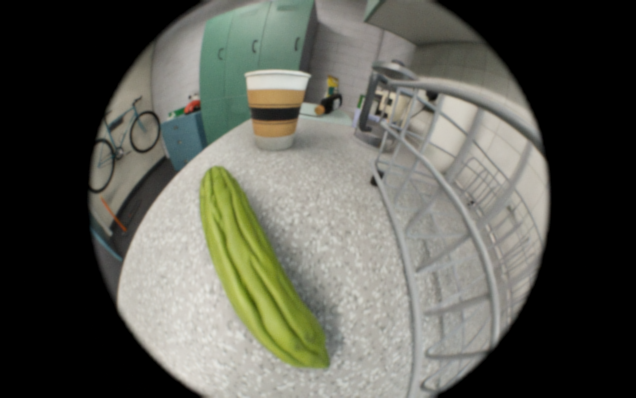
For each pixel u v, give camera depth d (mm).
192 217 91
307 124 308
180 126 845
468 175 228
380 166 210
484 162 168
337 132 296
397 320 61
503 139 89
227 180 84
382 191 122
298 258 90
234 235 55
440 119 213
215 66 511
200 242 79
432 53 210
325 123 341
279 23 348
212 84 622
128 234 456
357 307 69
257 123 154
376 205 141
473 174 210
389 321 61
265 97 125
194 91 876
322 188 145
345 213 126
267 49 507
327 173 167
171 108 913
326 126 319
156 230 67
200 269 65
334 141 249
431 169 60
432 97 275
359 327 59
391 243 109
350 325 60
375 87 153
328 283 80
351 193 148
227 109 811
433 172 59
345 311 67
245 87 705
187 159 1158
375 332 56
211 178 82
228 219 60
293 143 215
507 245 79
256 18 270
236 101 776
